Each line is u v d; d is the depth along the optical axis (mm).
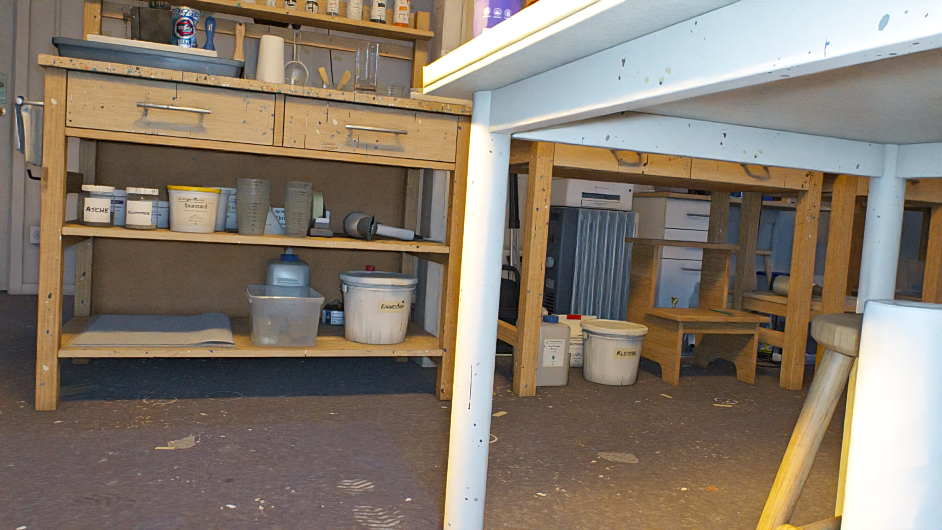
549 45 620
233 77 1873
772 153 1028
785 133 1033
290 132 1914
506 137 878
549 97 716
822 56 398
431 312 2552
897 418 575
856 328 828
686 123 975
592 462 1673
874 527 587
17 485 1327
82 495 1303
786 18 424
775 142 1028
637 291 2773
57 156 1735
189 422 1764
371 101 1959
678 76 520
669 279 4079
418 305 2627
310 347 2015
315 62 3983
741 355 2698
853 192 2616
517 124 788
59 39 1721
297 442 1669
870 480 590
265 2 2338
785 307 2853
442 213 2535
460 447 897
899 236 1108
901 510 574
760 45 443
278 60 2086
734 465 1722
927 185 2740
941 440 566
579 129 921
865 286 1123
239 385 2143
